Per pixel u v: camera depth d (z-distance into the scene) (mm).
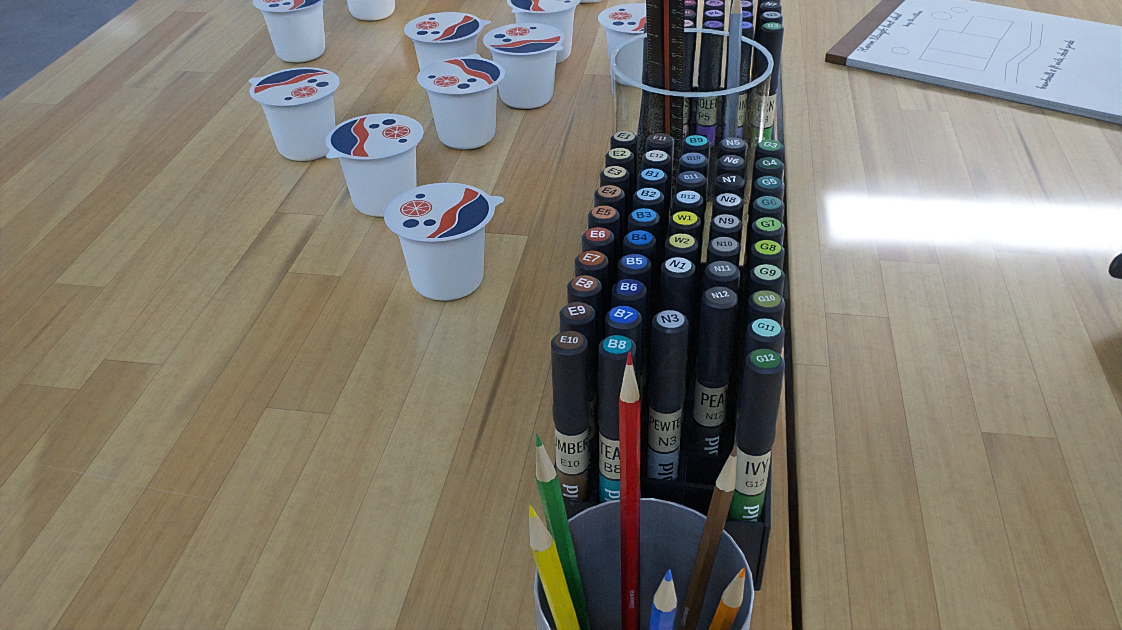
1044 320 647
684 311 471
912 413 581
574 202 781
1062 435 563
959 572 490
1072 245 715
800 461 553
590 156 840
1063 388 595
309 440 576
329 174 827
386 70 993
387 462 561
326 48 1042
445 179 815
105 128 906
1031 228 734
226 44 1058
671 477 484
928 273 692
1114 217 743
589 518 403
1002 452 554
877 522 517
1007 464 547
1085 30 1004
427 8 1127
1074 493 529
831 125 873
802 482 540
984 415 578
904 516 520
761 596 482
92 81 990
